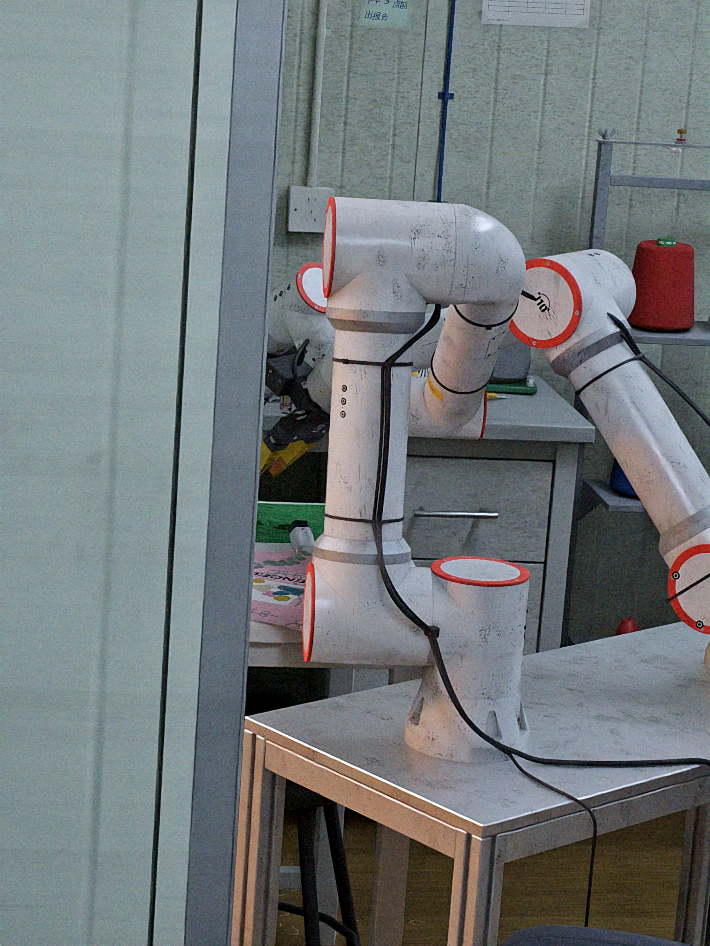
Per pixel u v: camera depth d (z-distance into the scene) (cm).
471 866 257.7
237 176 164.7
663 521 302.1
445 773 270.6
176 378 167.8
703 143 464.2
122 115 163.0
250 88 163.4
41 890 175.3
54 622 170.7
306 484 469.2
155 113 163.2
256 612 311.2
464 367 290.9
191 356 167.5
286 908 367.2
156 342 167.0
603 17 455.6
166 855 176.1
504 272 270.8
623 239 466.5
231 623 172.2
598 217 449.0
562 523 426.6
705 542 298.3
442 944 393.8
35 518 168.7
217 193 165.1
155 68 162.5
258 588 321.9
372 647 272.5
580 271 304.3
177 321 166.8
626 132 461.5
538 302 304.9
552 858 433.6
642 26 457.1
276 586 323.6
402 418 271.9
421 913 405.5
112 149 163.4
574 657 317.5
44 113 162.2
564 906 412.6
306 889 339.2
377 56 451.4
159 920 177.2
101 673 172.2
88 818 174.6
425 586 273.4
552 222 463.7
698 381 475.4
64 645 171.2
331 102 452.2
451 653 273.9
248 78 163.2
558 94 457.9
